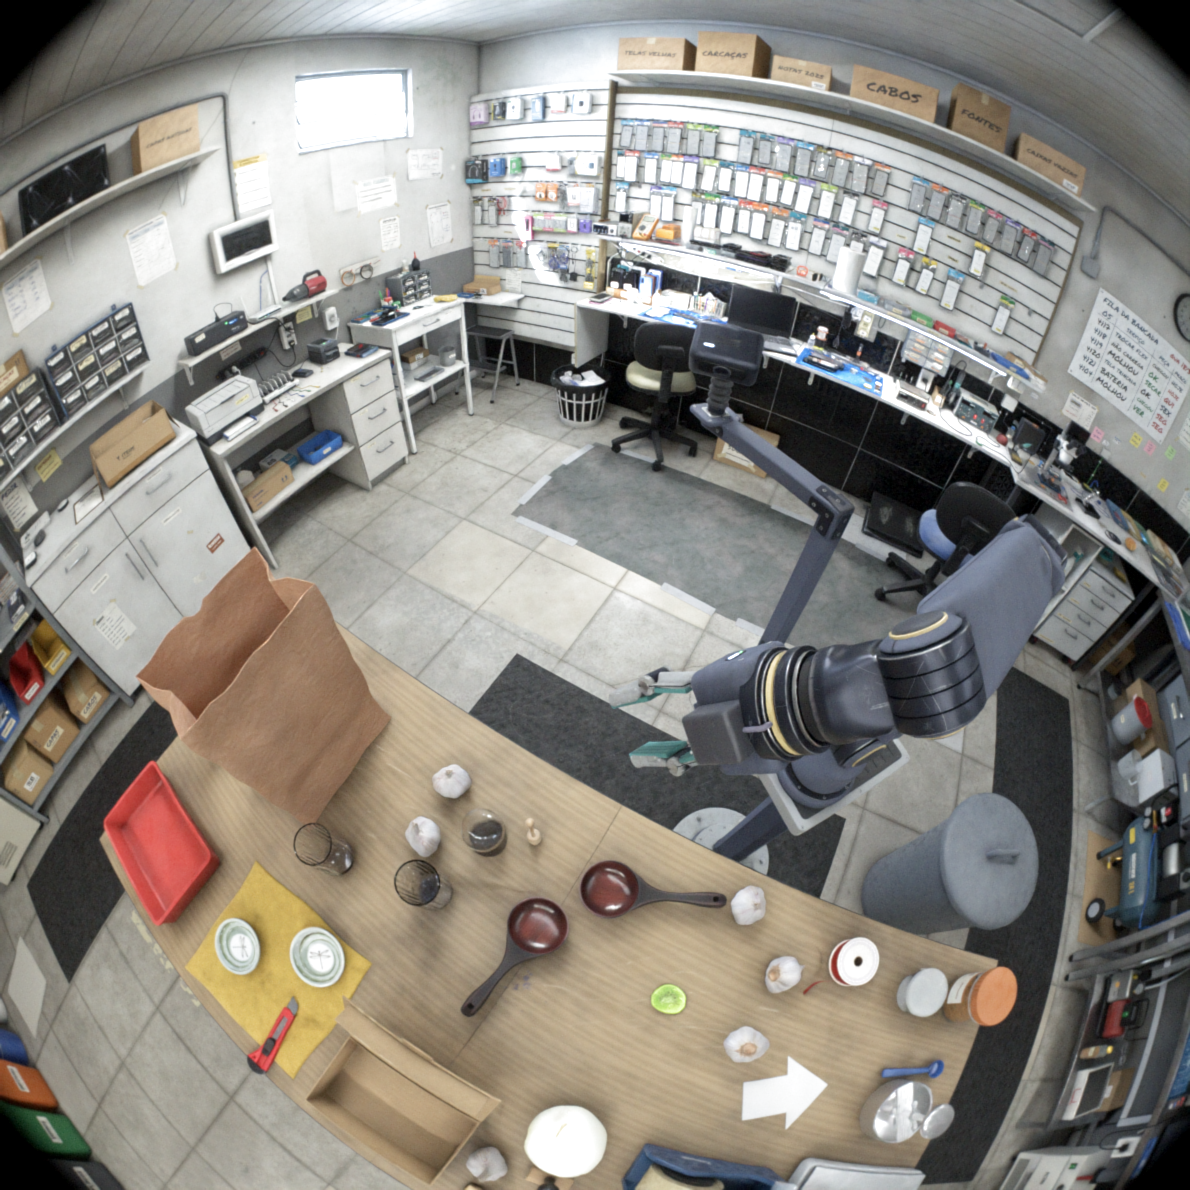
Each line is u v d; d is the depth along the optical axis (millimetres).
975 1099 737
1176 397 1114
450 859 668
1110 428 1549
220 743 451
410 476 2724
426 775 754
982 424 1956
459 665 1934
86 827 1166
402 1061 334
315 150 1458
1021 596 233
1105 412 1524
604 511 2583
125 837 559
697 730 274
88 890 993
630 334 2915
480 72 1828
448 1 921
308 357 2232
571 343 3093
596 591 2225
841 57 1096
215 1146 490
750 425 2921
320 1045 437
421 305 2485
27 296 612
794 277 1894
